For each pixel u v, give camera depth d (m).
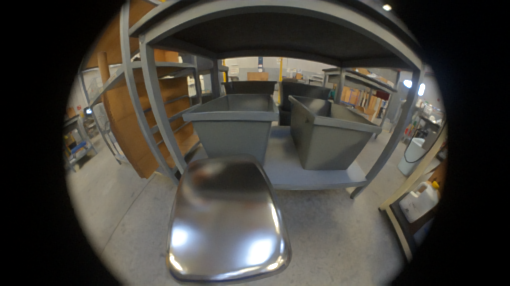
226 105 0.815
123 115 0.301
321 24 0.219
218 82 0.817
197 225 0.127
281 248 0.110
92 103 0.290
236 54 0.679
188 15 0.143
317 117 0.333
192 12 0.139
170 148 0.420
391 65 0.208
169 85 0.566
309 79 5.461
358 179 0.441
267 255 0.103
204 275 0.075
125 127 0.325
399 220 0.226
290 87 0.896
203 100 1.328
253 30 0.345
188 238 0.109
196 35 0.318
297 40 0.419
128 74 0.227
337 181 0.452
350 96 3.243
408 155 0.527
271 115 0.352
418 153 0.400
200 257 0.092
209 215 0.143
